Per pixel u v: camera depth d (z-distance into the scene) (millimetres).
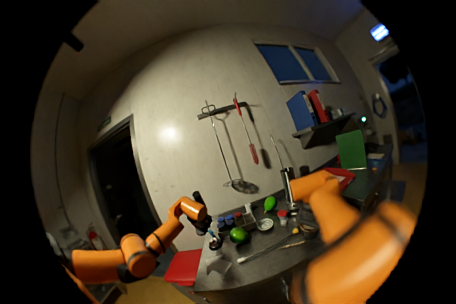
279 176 847
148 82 811
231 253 385
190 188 804
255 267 277
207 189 812
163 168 797
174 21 653
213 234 525
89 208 685
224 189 819
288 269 221
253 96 860
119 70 789
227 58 865
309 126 687
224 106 843
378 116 898
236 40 884
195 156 816
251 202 766
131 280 92
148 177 785
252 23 916
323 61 1018
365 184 320
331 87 941
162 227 262
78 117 698
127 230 2106
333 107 924
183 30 829
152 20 510
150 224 2548
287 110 875
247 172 833
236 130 840
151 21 515
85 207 628
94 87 747
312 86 913
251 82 866
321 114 679
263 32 917
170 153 805
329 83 936
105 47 425
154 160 794
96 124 750
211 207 807
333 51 1022
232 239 411
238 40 885
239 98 852
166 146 805
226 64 861
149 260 152
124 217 2246
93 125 745
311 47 1012
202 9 609
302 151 868
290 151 861
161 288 585
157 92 814
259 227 500
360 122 836
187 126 820
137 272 113
